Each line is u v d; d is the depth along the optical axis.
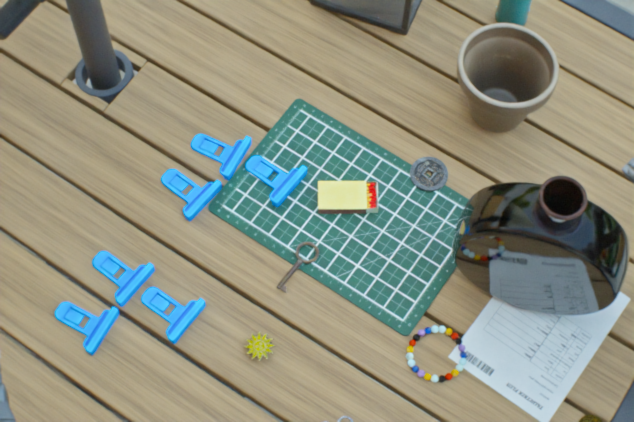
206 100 1.297
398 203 1.238
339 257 1.208
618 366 1.160
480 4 1.367
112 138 1.271
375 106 1.297
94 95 1.295
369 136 1.278
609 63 1.332
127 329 1.169
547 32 1.350
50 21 1.344
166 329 1.169
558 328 1.177
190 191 1.238
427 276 1.200
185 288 1.190
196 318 1.175
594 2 1.372
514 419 1.132
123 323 1.172
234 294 1.188
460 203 1.240
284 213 1.230
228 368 1.151
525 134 1.284
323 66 1.320
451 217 1.232
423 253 1.212
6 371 1.144
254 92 1.302
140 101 1.295
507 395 1.143
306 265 1.203
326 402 1.137
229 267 1.203
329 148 1.268
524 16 1.327
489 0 1.370
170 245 1.216
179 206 1.234
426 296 1.189
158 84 1.305
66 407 1.129
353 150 1.267
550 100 1.305
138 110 1.289
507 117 1.225
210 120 1.285
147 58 1.329
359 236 1.219
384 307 1.183
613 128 1.290
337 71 1.318
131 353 1.157
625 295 1.196
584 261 1.029
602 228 1.037
